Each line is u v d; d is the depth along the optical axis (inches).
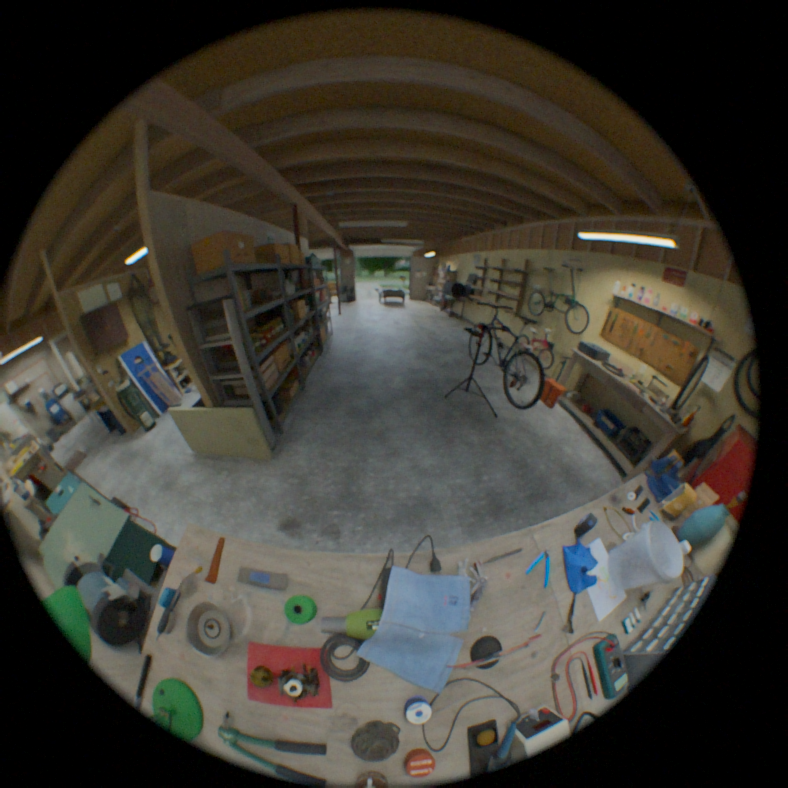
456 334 192.28
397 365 130.89
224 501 52.29
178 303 38.60
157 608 7.60
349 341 172.77
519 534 17.16
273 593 13.28
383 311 286.76
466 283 226.06
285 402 90.90
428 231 204.67
